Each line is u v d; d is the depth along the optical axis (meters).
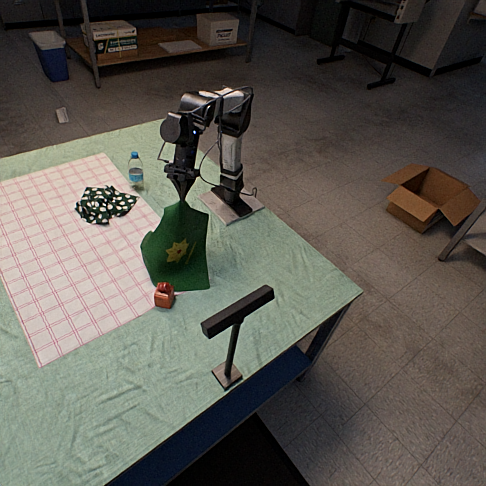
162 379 0.907
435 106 4.196
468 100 4.435
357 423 1.579
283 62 4.730
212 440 1.264
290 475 1.407
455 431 1.597
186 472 1.379
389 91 4.383
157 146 1.665
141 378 0.903
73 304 1.032
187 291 1.105
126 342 0.967
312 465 1.446
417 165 2.784
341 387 1.688
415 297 2.121
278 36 5.524
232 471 1.397
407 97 4.305
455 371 1.806
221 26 4.148
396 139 3.513
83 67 3.973
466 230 2.139
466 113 4.141
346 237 2.432
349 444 1.516
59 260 1.139
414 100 4.261
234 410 1.343
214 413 1.328
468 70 5.279
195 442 1.254
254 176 2.829
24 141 2.851
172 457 1.215
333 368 1.751
